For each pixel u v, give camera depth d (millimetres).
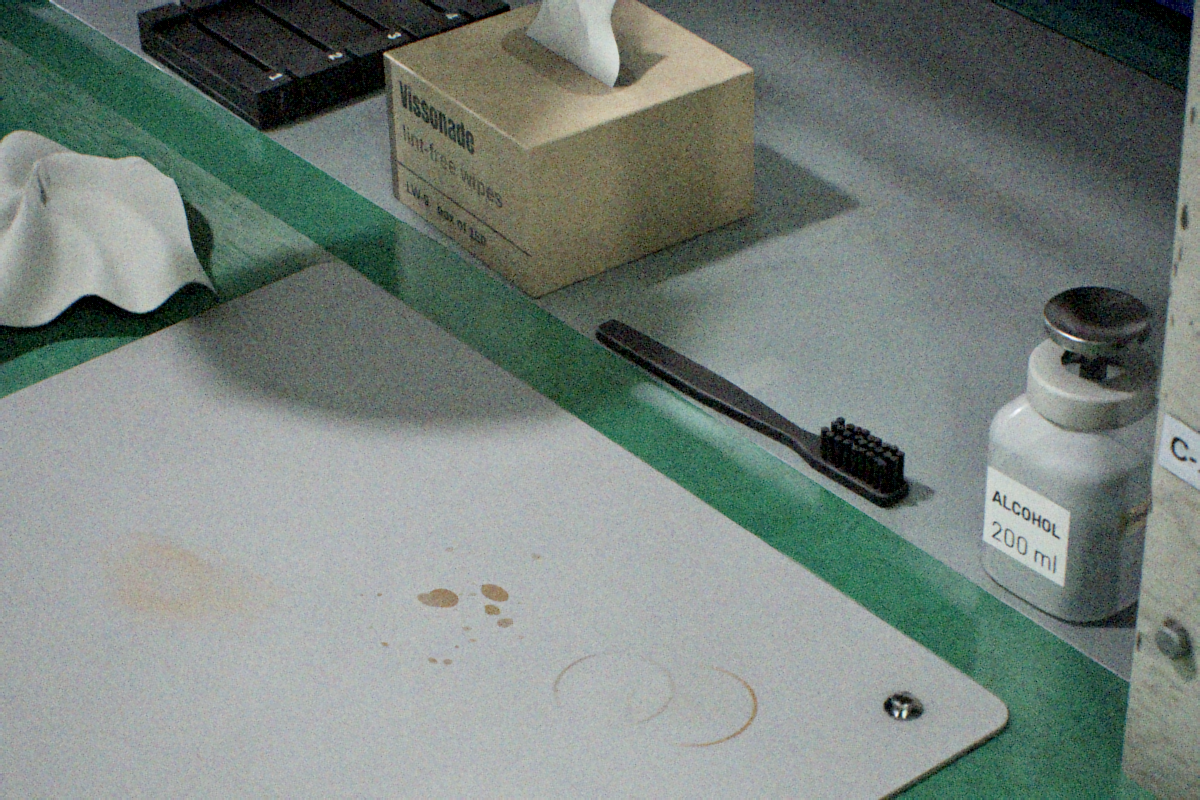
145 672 1080
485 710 1058
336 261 1315
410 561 1130
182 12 1477
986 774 1027
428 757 1038
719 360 1243
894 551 1131
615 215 1289
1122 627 1092
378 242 1327
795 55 1465
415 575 1123
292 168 1385
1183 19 1489
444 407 1214
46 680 1078
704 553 1129
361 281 1295
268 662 1083
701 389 1214
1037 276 1291
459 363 1240
